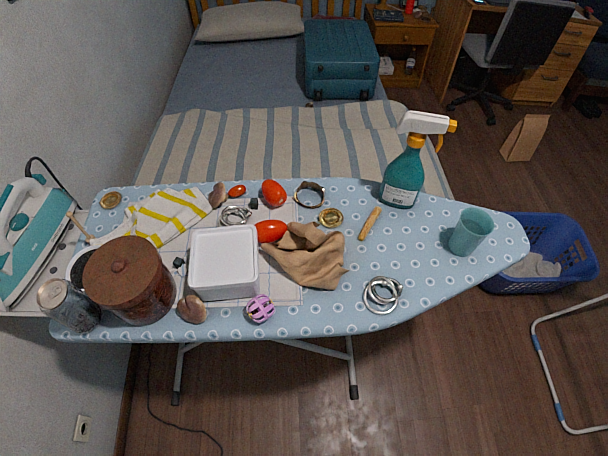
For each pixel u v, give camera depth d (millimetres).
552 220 1515
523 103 2432
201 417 1245
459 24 1992
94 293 485
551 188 1927
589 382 1272
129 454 1156
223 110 1648
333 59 1521
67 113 978
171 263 640
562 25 1649
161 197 728
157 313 554
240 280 539
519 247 656
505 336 1413
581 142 2195
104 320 573
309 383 1322
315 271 616
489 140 2178
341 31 1704
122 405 1210
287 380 1329
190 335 562
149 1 1578
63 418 873
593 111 2349
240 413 1256
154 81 1685
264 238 635
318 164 1273
